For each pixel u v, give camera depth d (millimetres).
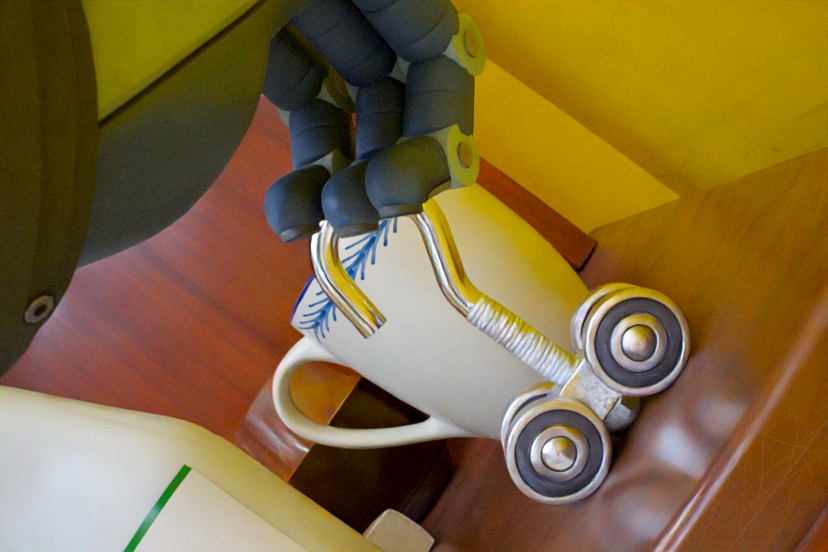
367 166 154
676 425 219
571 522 246
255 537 254
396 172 149
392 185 149
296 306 334
